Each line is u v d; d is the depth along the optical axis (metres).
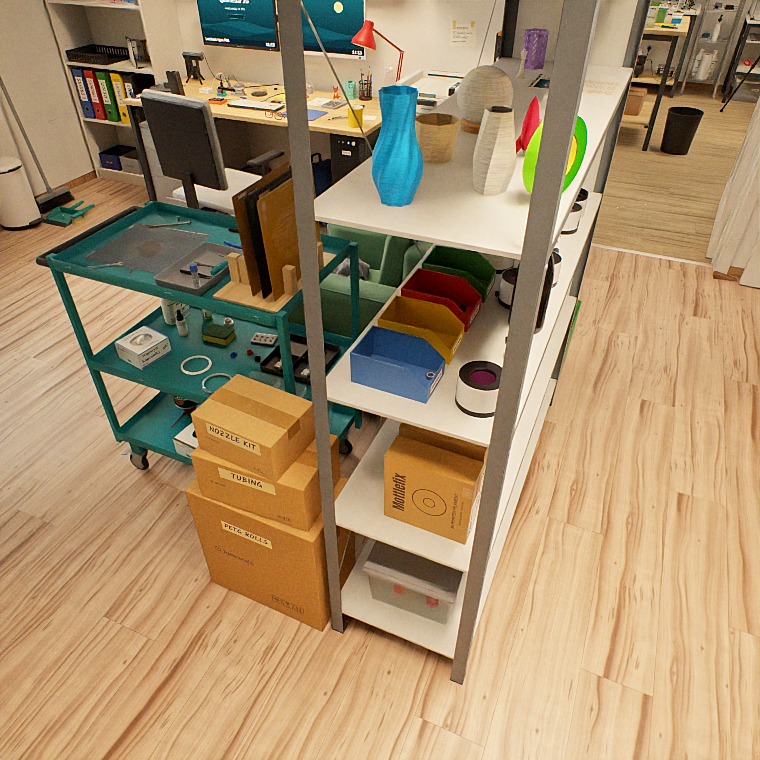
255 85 3.862
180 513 2.107
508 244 0.870
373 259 2.625
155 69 3.831
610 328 3.006
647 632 1.767
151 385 1.857
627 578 1.906
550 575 1.915
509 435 1.048
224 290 1.609
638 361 2.793
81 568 1.935
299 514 1.479
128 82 3.979
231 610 1.821
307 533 1.511
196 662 1.698
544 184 0.773
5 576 1.913
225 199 3.109
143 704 1.610
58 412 2.519
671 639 1.750
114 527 2.061
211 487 1.560
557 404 2.558
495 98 1.213
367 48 3.238
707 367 2.758
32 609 1.824
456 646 1.541
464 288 1.418
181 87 3.496
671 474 2.248
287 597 1.731
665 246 3.708
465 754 1.516
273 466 1.396
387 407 1.163
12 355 2.832
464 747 1.528
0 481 2.223
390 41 3.250
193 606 1.832
